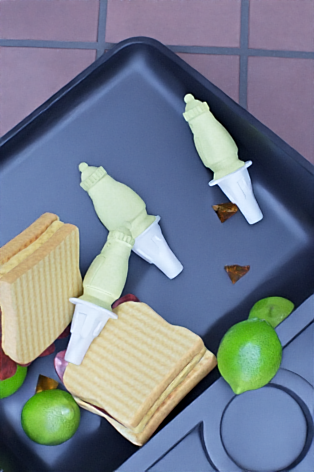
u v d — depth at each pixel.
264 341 0.800
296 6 1.039
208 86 0.959
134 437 0.863
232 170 0.951
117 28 1.031
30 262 0.841
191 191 0.993
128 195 0.943
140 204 0.948
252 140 0.958
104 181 0.939
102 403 0.868
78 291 0.928
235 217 0.988
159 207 0.989
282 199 0.986
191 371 0.882
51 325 0.902
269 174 0.982
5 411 0.945
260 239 0.984
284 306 0.909
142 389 0.859
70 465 0.929
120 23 1.033
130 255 0.979
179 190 0.993
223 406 0.839
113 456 0.906
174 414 0.893
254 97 1.017
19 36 1.028
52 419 0.887
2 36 1.028
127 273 0.975
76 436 0.942
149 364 0.873
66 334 0.953
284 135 1.009
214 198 0.992
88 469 0.914
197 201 0.991
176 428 0.834
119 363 0.889
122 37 1.029
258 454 0.860
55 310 0.900
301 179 0.929
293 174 0.936
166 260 0.956
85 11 1.035
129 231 0.921
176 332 0.883
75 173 0.995
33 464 0.929
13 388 0.911
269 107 1.015
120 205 0.936
